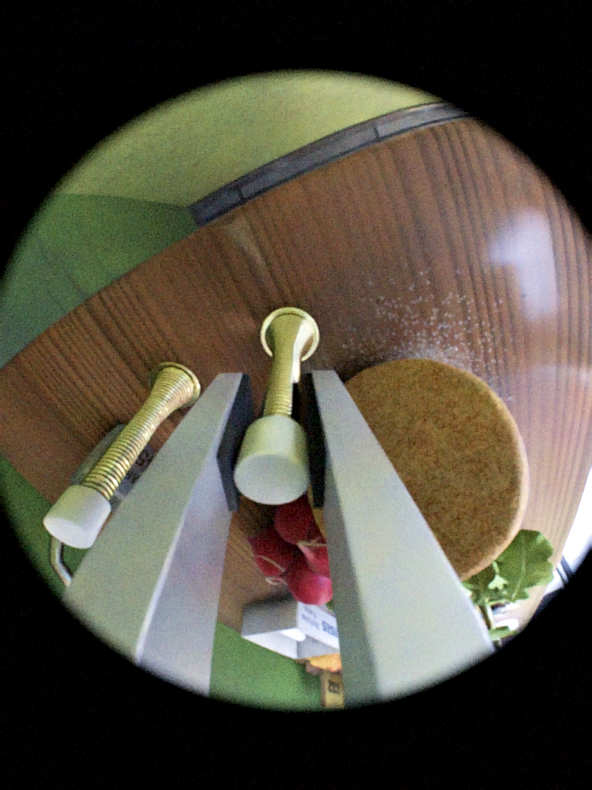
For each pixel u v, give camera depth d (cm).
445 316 11.6
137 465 13.7
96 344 12.1
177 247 10.2
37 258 23.6
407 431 9.4
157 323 11.7
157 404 10.9
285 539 15.3
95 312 11.4
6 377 12.9
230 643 29.6
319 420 5.5
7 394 13.5
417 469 8.8
